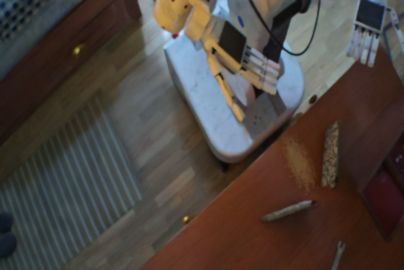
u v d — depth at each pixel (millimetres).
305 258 836
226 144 1415
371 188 789
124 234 1734
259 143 1454
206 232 854
